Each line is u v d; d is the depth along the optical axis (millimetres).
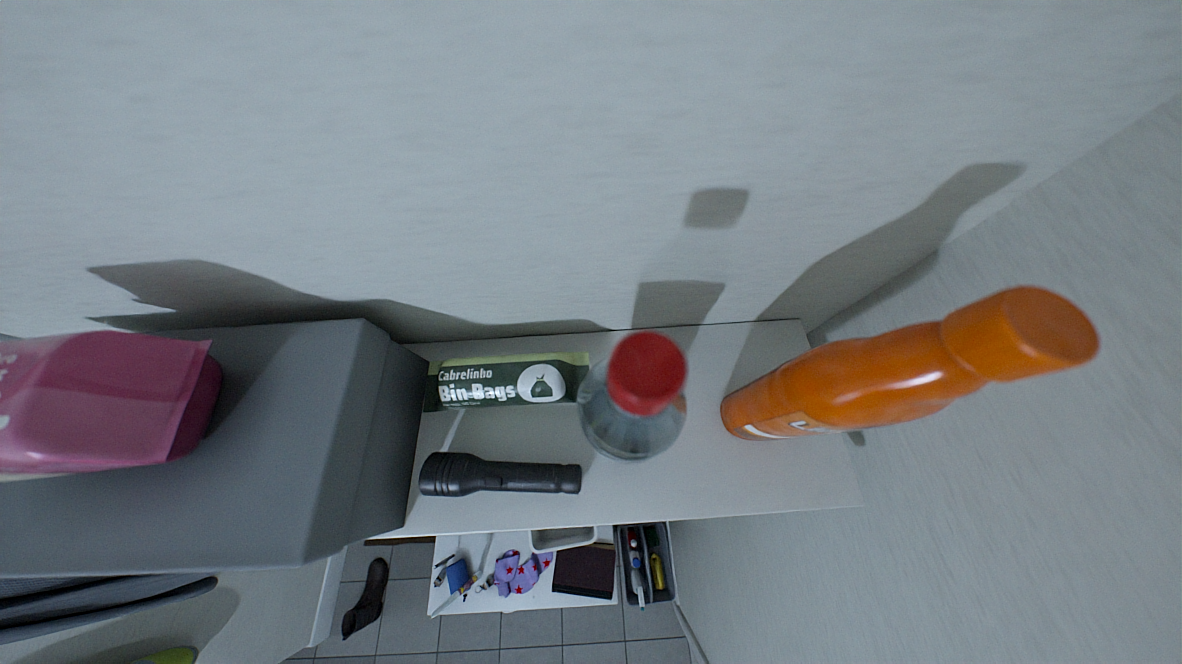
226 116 139
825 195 208
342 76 129
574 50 126
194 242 210
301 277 255
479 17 115
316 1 108
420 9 112
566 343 391
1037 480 219
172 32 112
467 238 225
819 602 464
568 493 305
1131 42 134
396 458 309
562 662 1475
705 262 272
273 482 222
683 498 319
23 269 222
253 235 208
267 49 119
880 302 336
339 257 235
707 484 324
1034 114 163
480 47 123
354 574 1630
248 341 268
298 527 210
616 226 223
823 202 214
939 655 293
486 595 906
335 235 213
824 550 447
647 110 150
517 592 906
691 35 124
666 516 313
